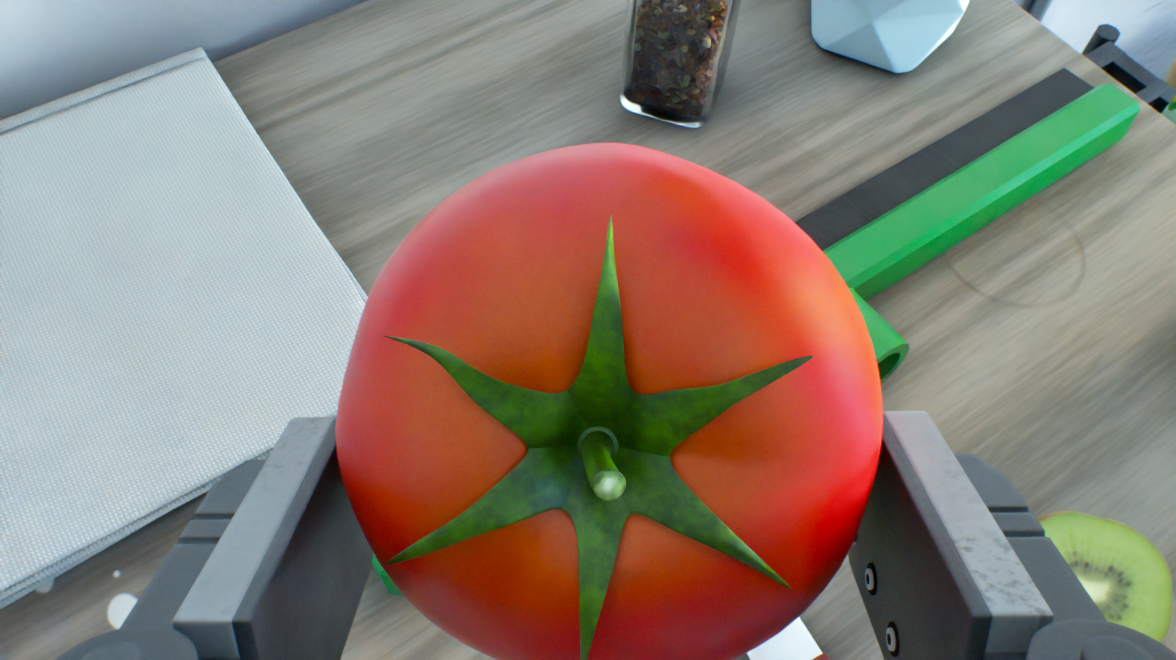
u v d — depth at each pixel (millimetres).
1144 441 379
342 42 477
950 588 83
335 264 377
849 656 330
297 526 91
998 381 391
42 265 373
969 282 416
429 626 330
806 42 491
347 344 359
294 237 383
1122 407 387
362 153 440
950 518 90
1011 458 373
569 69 474
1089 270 422
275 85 460
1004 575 83
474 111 457
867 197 419
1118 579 308
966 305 410
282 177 399
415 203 426
